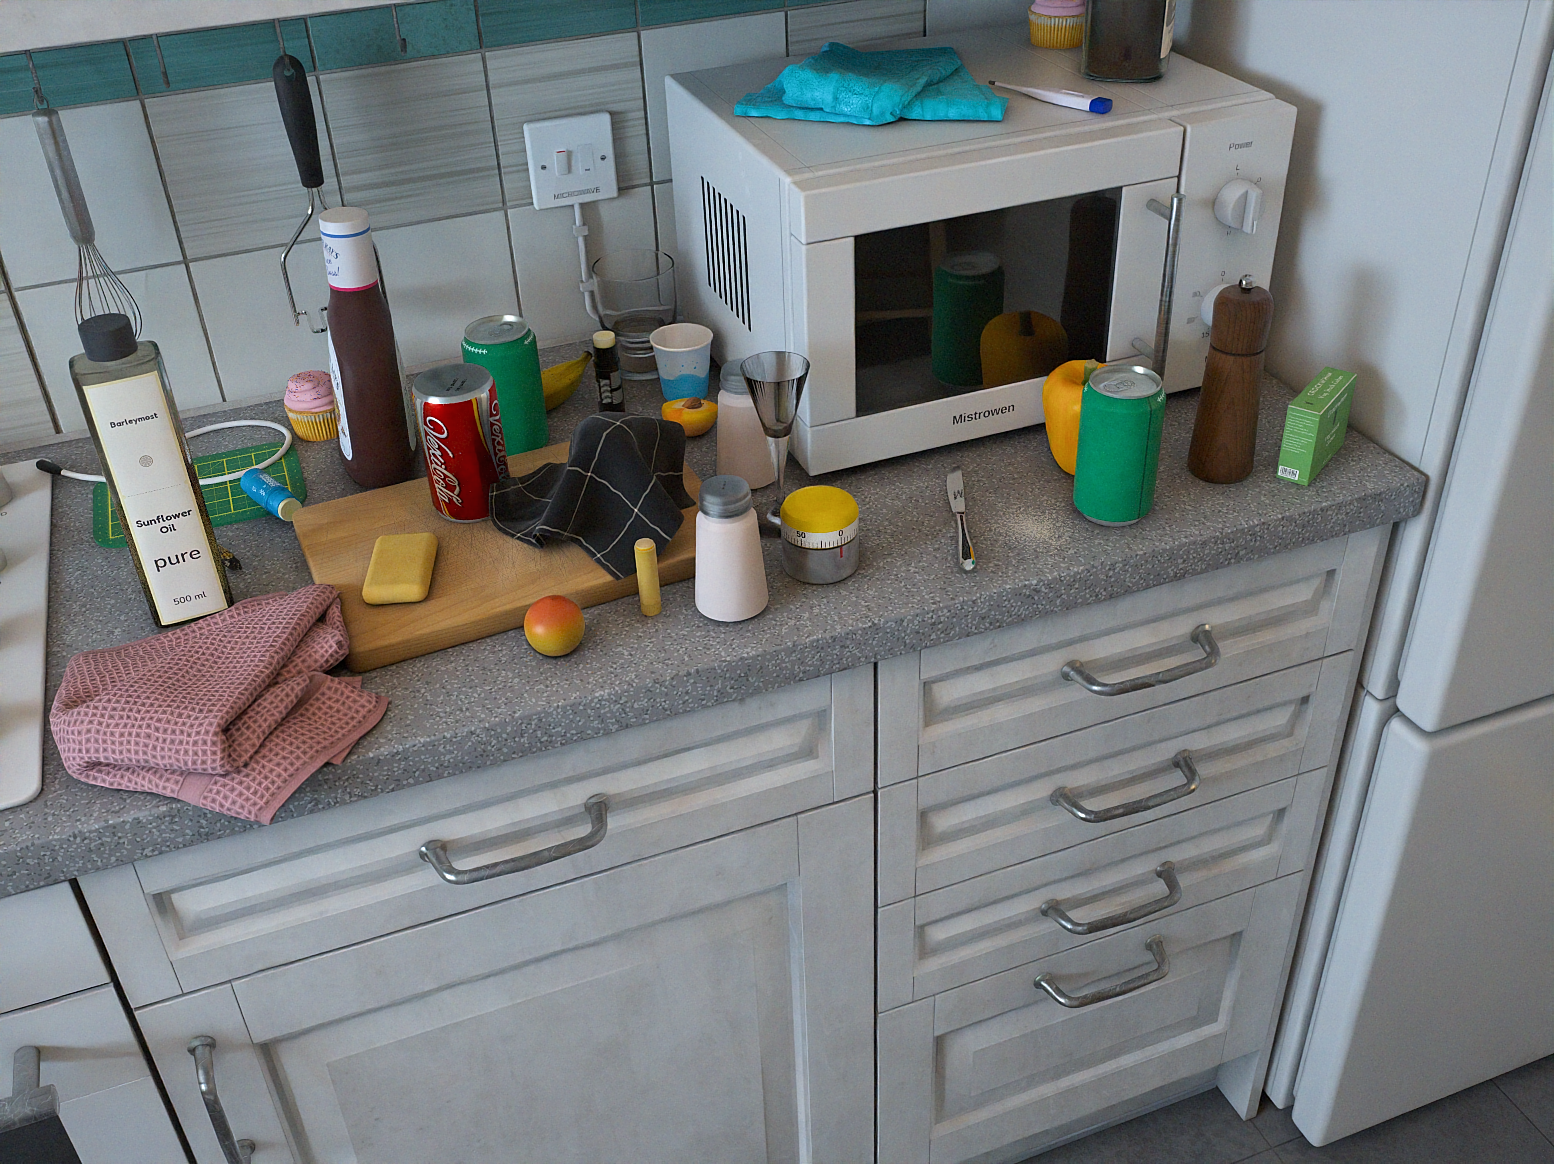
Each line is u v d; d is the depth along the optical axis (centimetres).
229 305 143.7
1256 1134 180.1
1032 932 145.0
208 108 133.9
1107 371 121.8
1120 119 126.6
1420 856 148.0
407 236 146.4
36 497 134.3
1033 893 142.7
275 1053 118.6
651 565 113.9
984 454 135.1
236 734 101.5
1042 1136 177.9
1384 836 147.1
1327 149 131.8
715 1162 145.9
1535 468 123.1
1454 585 129.7
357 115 138.8
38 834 98.8
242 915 110.1
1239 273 135.3
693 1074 137.6
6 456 142.1
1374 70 124.3
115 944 106.5
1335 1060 164.8
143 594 121.8
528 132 144.4
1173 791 134.5
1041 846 138.3
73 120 130.5
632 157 150.3
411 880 113.8
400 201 144.4
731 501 109.8
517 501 126.6
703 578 113.6
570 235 152.3
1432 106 119.3
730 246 135.9
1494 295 119.5
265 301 144.7
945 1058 151.7
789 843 126.0
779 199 120.6
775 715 117.8
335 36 134.6
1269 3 134.5
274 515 131.2
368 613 114.4
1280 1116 182.1
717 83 139.9
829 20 150.3
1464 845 149.8
